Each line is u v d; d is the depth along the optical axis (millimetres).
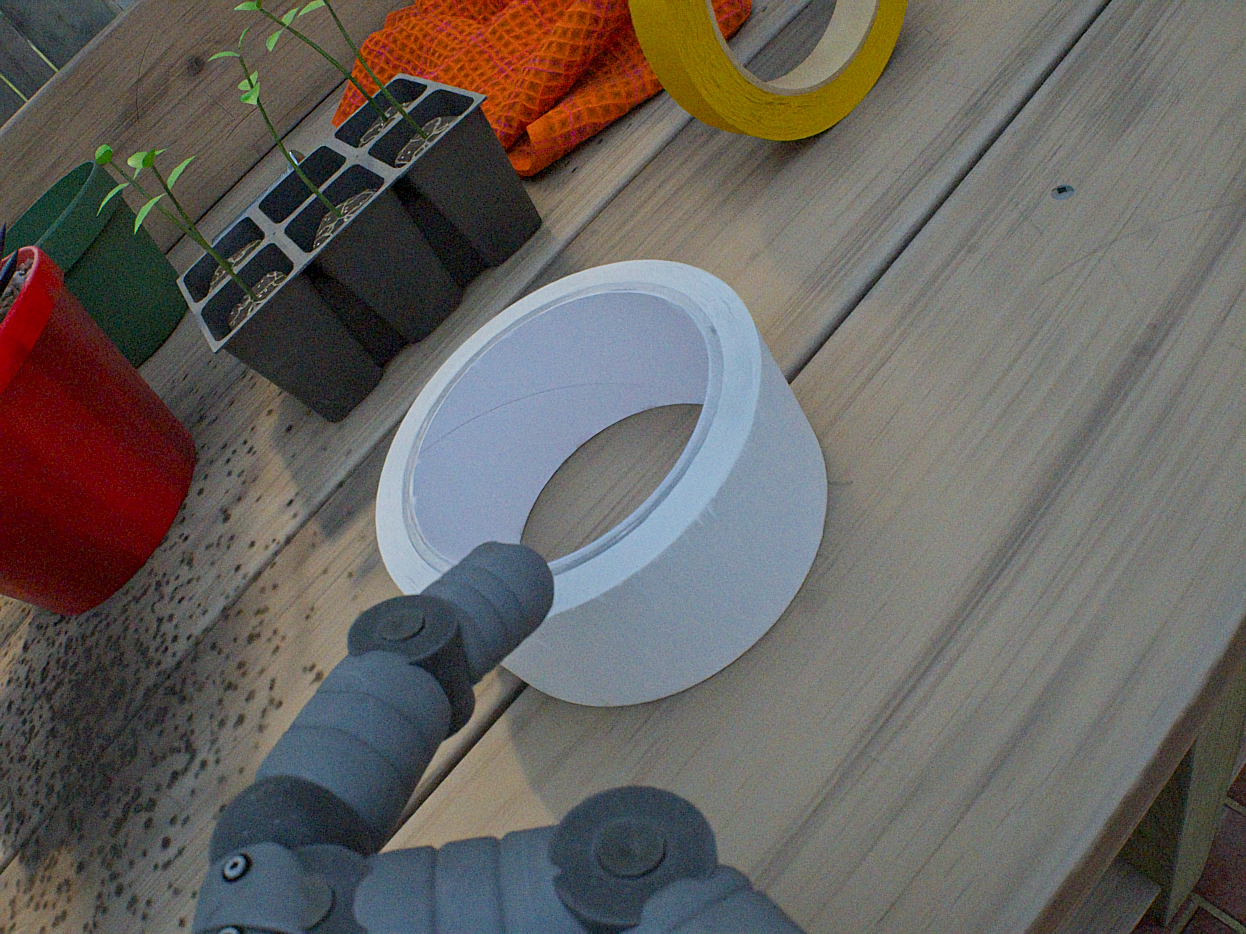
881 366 224
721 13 352
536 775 203
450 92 321
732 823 175
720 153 316
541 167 361
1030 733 157
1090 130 235
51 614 365
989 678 166
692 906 81
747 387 178
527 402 243
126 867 251
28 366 291
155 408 358
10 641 372
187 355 449
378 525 210
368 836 101
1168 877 604
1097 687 155
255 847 90
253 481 341
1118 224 212
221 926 81
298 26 561
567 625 172
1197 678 147
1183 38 237
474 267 338
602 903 83
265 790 98
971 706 165
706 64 252
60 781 291
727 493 169
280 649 275
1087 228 216
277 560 303
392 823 106
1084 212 220
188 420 403
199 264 351
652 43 251
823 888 159
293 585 290
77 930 246
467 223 323
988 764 157
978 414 202
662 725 195
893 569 190
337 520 299
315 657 264
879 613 186
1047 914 140
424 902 84
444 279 329
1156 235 204
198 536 338
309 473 324
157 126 533
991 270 224
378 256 308
